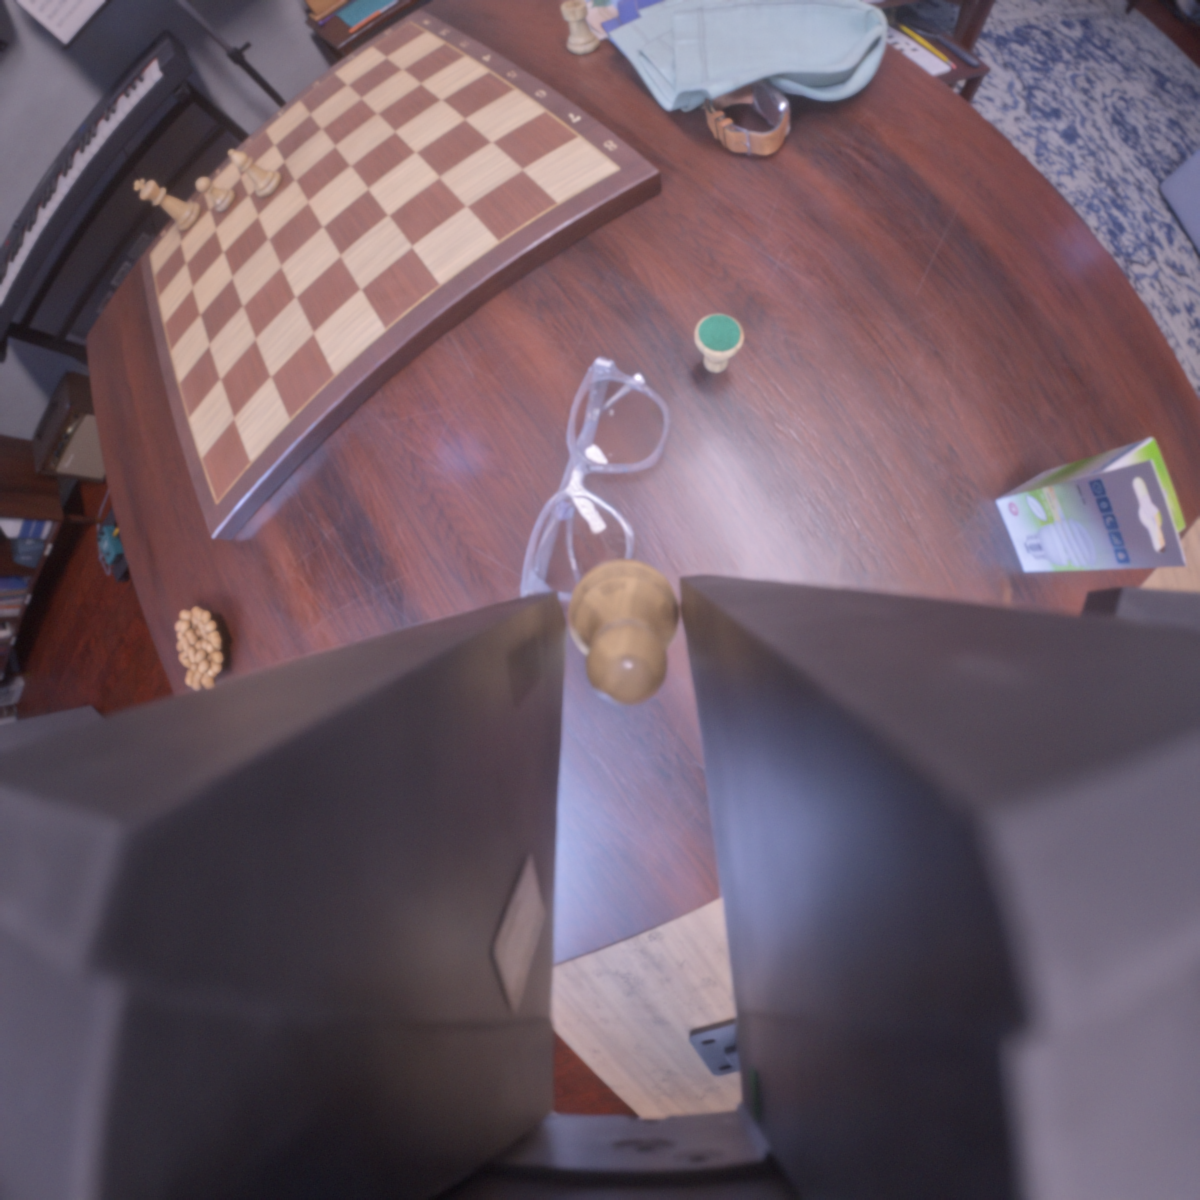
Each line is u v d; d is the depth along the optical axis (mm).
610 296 265
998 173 208
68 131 473
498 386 279
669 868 272
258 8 532
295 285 283
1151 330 192
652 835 273
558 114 244
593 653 76
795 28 189
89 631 1412
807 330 246
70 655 1461
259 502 309
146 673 1330
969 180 214
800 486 251
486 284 262
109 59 396
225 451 297
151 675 1324
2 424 959
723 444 258
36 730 1098
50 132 436
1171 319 699
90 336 373
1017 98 726
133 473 348
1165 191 603
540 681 75
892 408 239
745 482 257
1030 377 220
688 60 215
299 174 283
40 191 483
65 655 1473
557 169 246
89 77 398
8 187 452
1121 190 684
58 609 1474
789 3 175
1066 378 214
